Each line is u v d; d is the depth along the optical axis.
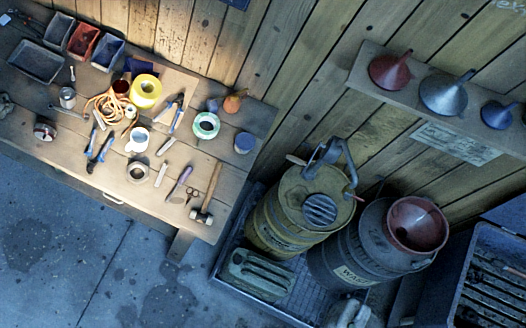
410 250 2.084
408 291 2.625
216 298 2.942
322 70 2.032
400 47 1.755
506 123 1.659
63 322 2.894
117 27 2.448
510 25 1.496
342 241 2.431
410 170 2.320
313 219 2.288
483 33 1.559
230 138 2.334
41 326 2.886
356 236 2.291
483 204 2.279
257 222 2.668
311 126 2.389
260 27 1.991
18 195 3.148
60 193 3.153
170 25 2.244
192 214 2.171
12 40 2.508
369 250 2.244
